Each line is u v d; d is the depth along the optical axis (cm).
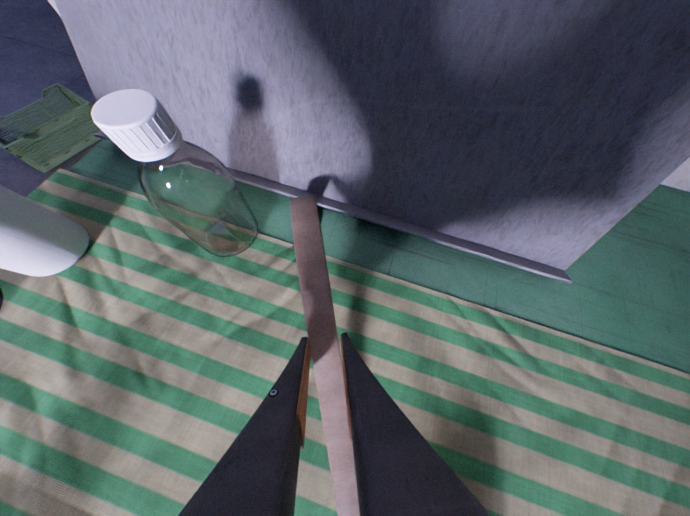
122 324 16.5
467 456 14.6
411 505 5.8
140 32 16.8
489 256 18.6
